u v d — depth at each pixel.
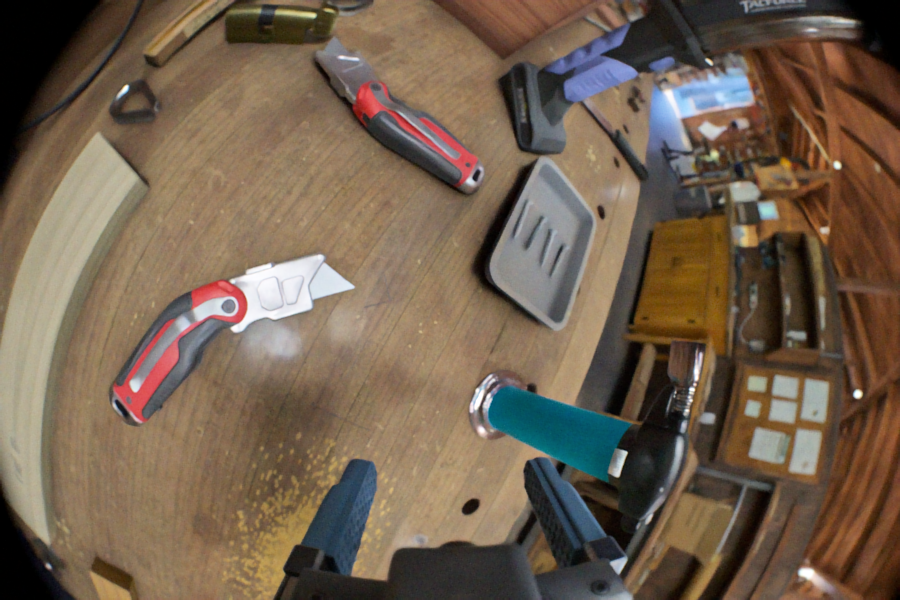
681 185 3.464
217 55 0.069
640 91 0.436
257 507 0.122
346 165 0.144
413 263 0.178
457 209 0.193
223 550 0.102
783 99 1.930
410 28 0.144
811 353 1.004
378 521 0.173
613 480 0.125
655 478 0.110
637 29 0.095
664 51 0.095
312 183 0.134
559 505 0.085
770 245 1.599
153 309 0.086
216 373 0.112
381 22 0.129
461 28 0.171
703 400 1.548
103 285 0.061
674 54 0.094
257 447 0.126
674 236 2.114
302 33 0.092
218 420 0.112
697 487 1.415
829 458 0.703
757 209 3.697
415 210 0.175
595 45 0.125
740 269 1.678
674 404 0.117
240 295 0.105
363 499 0.091
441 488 0.204
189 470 0.097
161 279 0.088
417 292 0.181
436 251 0.187
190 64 0.059
